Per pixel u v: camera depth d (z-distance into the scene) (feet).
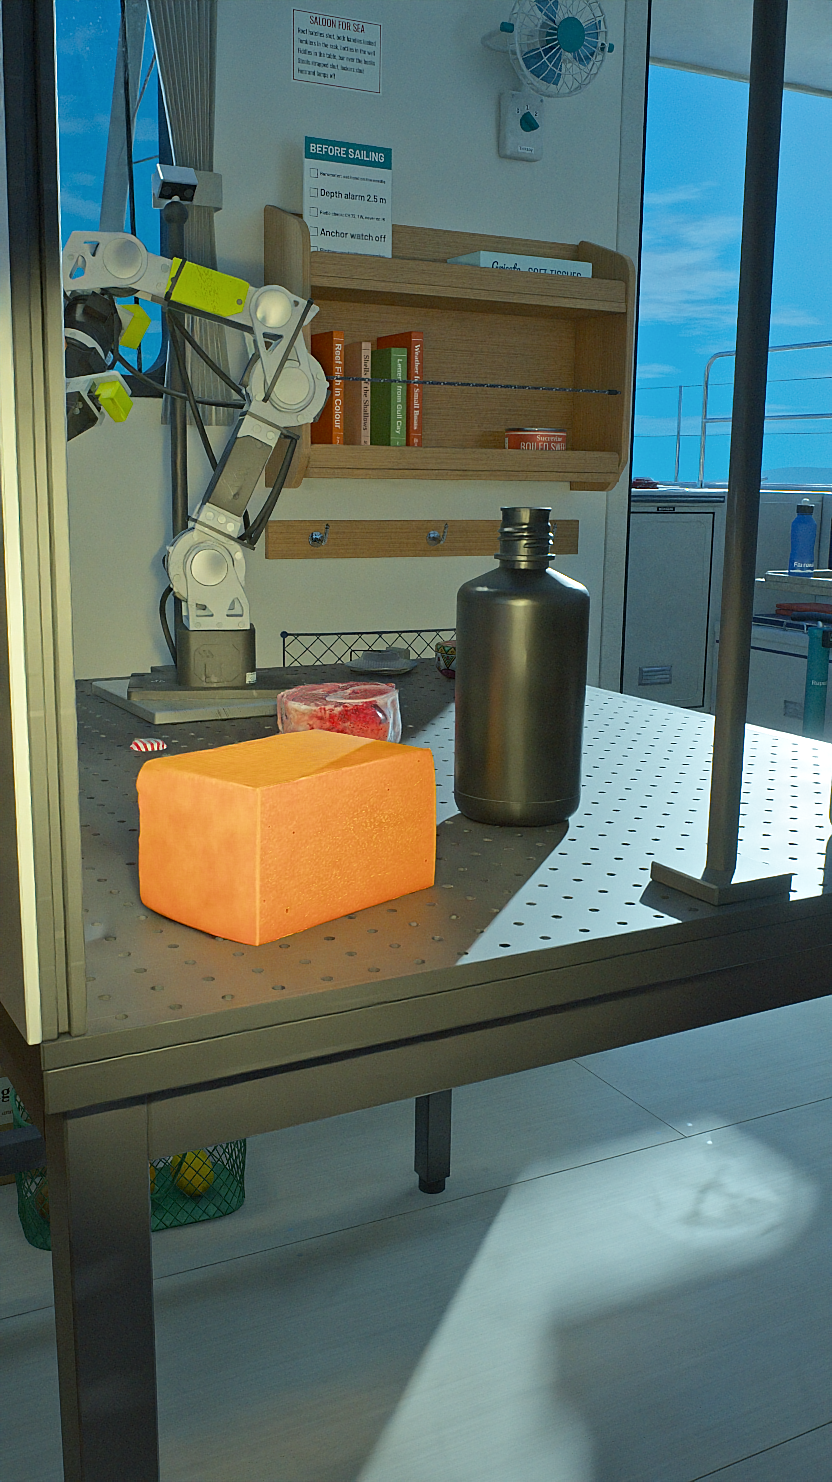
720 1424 4.645
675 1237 5.813
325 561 7.000
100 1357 2.010
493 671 2.927
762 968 2.566
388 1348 5.039
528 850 2.835
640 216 7.524
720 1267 5.591
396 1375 4.886
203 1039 1.966
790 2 9.286
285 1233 5.802
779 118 2.310
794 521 12.839
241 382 4.385
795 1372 4.925
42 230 1.652
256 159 6.444
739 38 10.103
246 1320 5.193
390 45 6.650
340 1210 5.993
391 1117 6.876
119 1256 1.995
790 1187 6.237
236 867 2.223
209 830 2.251
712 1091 7.217
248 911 2.225
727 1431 4.611
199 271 4.214
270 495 4.382
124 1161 1.971
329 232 6.486
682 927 2.393
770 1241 5.788
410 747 2.544
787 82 11.542
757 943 2.500
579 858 2.781
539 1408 4.720
